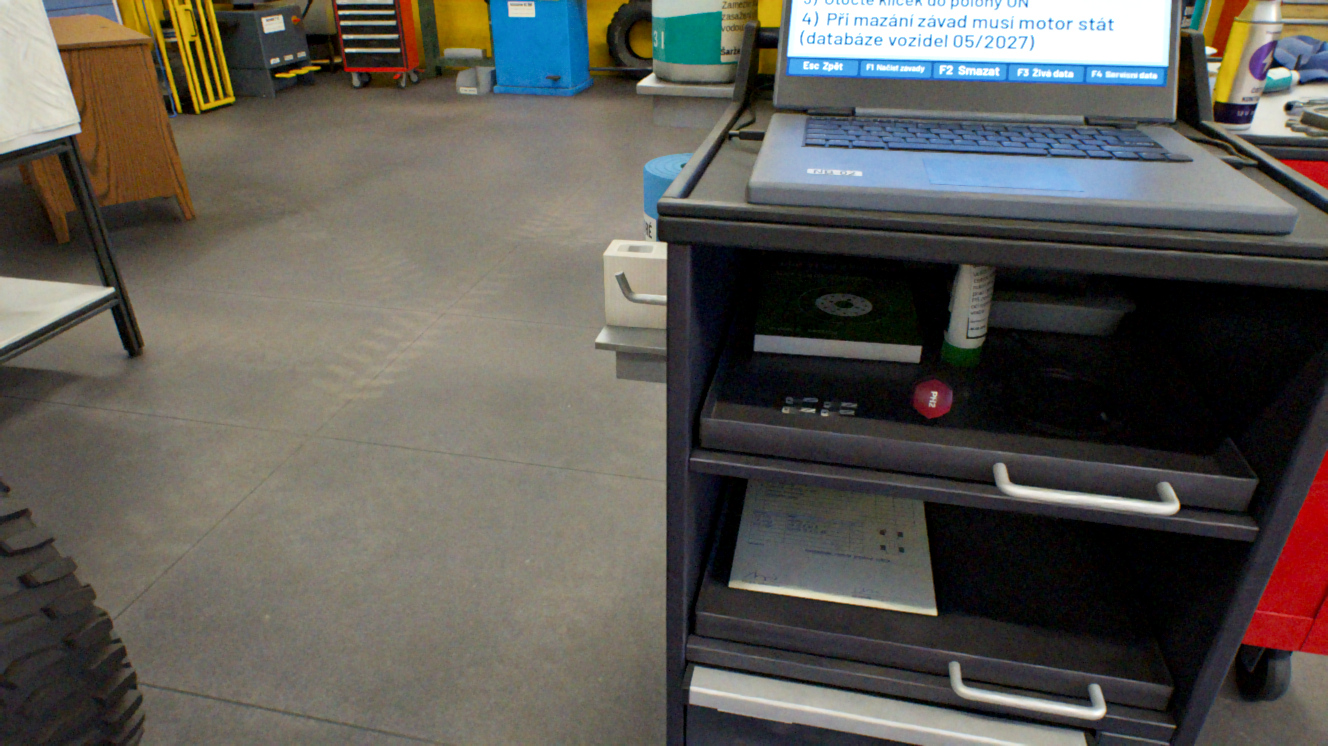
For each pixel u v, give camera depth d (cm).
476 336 268.8
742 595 86.9
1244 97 104.6
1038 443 72.1
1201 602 71.4
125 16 606.9
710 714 85.4
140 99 345.0
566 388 238.9
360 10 632.1
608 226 364.8
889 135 72.6
